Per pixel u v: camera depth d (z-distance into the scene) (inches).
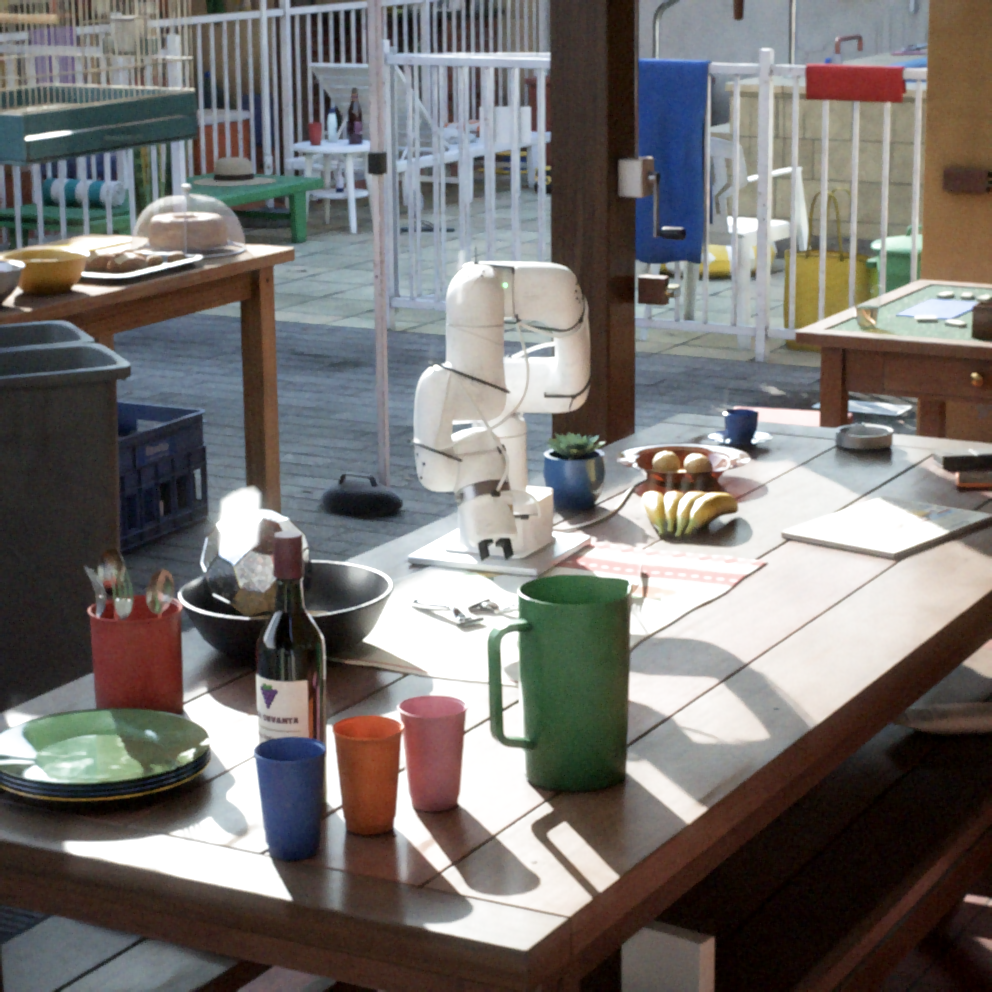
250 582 129.24
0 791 110.85
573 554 148.31
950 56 288.86
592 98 208.39
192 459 276.42
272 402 277.97
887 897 129.38
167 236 270.38
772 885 131.08
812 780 125.08
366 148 501.59
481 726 118.61
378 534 273.01
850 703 121.78
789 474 167.62
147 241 277.71
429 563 146.05
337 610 133.95
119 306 253.46
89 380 181.22
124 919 108.80
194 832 105.73
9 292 238.31
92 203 448.57
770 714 119.77
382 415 284.12
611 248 211.13
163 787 109.04
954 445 175.56
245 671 127.17
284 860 102.60
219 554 129.63
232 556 129.30
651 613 136.26
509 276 138.52
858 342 219.80
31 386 179.80
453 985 101.07
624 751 110.90
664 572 144.26
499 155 643.37
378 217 278.86
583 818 106.81
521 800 109.04
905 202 452.85
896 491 162.79
